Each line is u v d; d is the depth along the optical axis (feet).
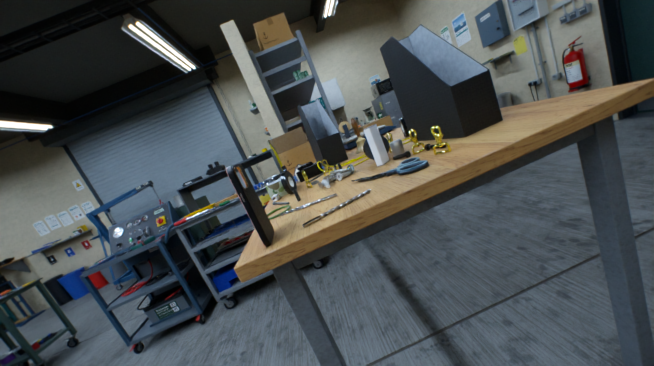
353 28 16.671
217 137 16.518
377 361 3.635
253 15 13.552
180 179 16.672
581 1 7.666
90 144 15.729
